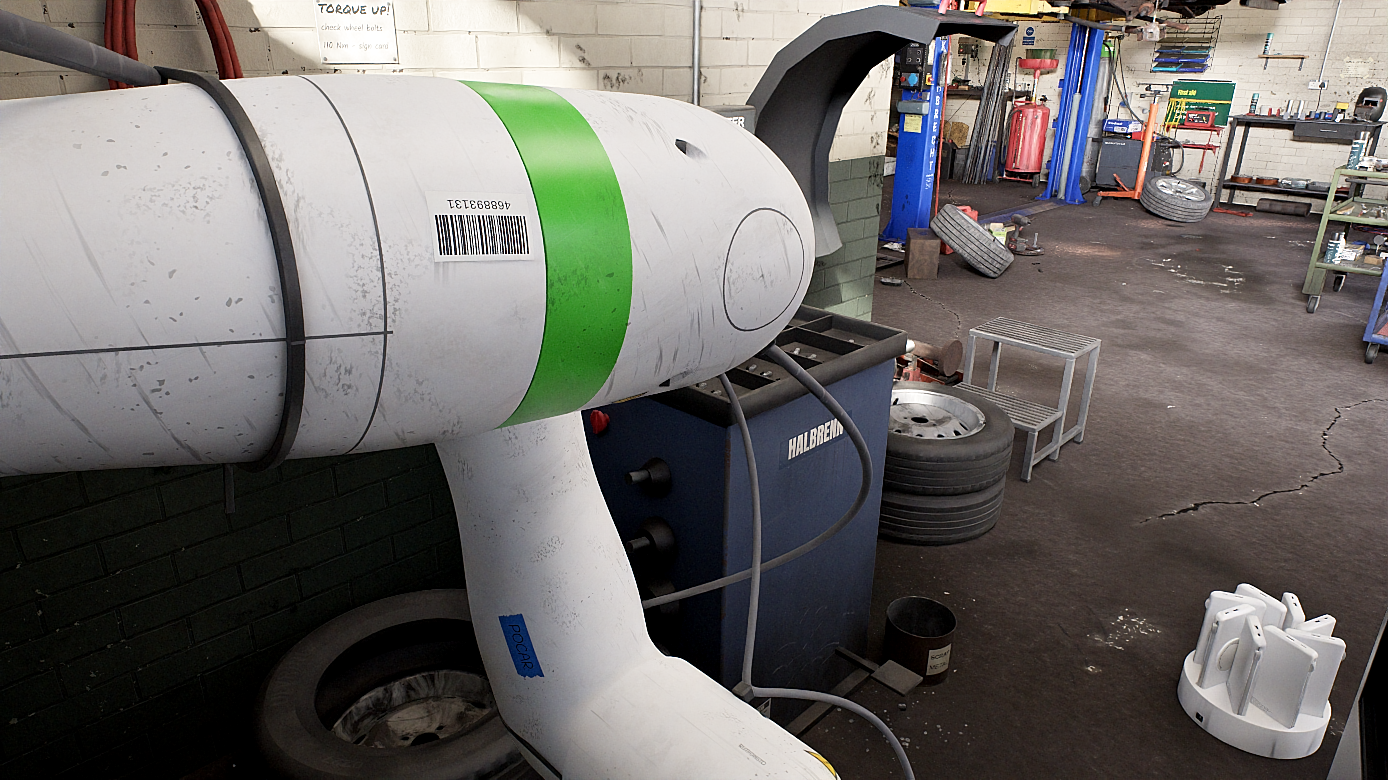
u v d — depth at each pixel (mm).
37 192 195
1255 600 2070
